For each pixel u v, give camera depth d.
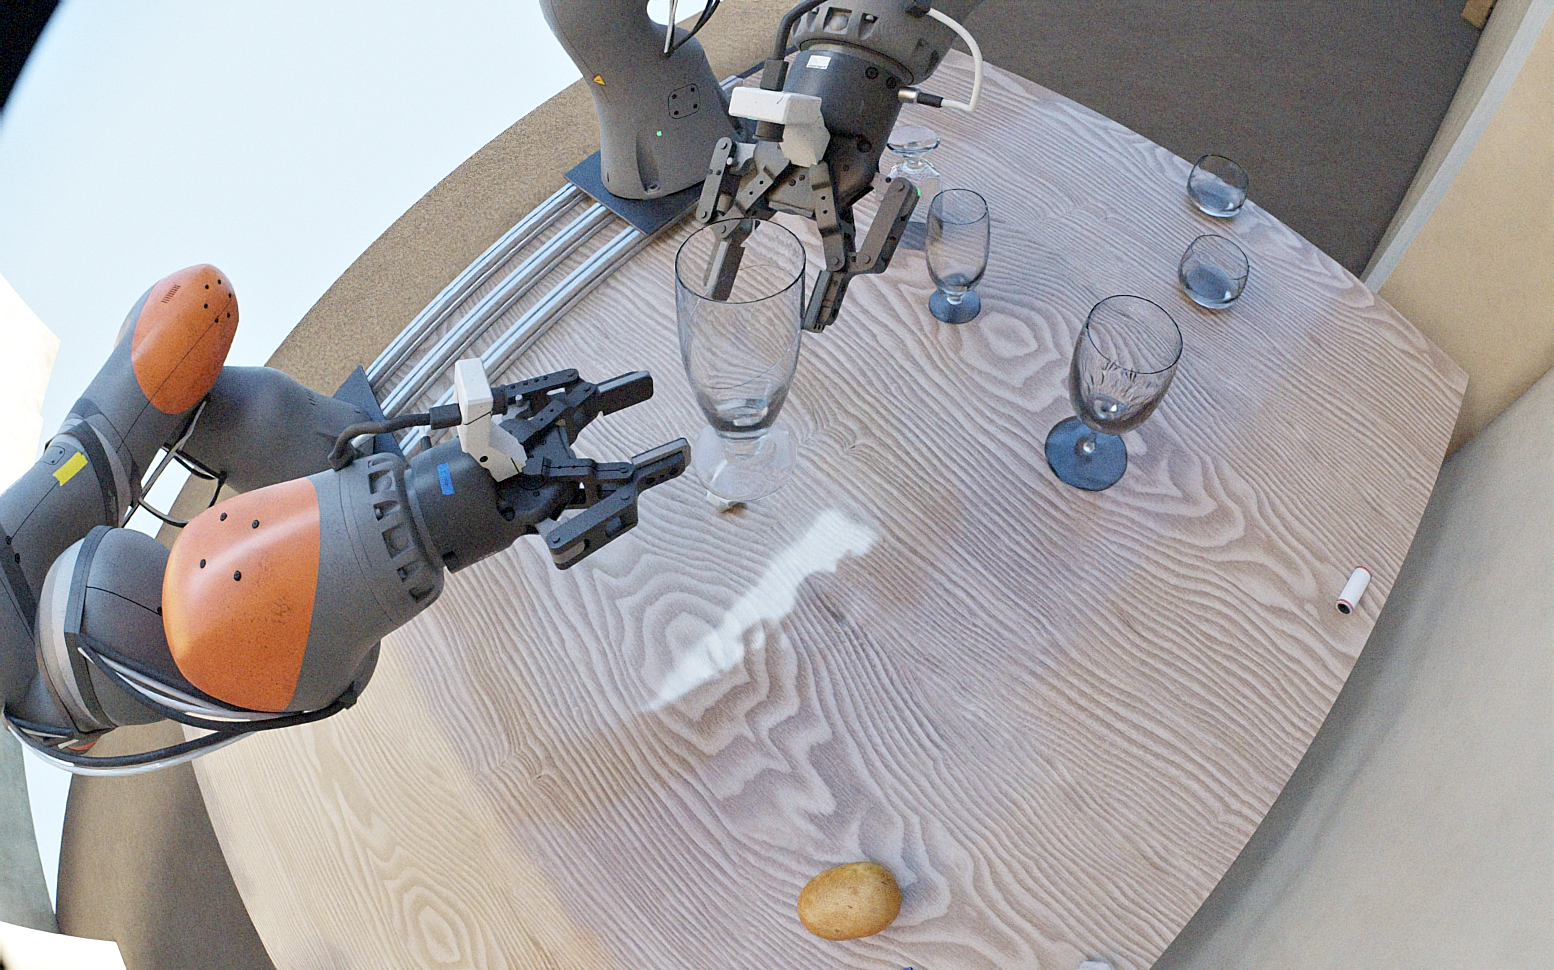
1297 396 0.771
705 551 0.697
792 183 0.370
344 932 0.508
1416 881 0.402
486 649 0.654
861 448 0.739
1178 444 0.743
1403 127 2.240
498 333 0.814
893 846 0.594
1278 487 0.725
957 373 0.774
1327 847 0.582
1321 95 2.260
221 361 0.410
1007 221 0.866
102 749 1.091
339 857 0.546
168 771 1.144
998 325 0.799
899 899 0.542
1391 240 1.297
